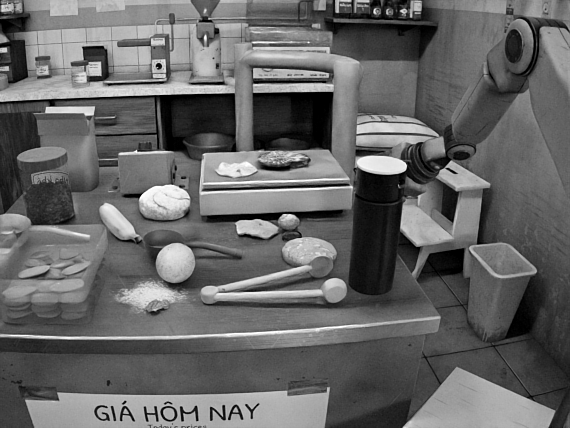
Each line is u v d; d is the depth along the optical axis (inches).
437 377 63.53
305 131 118.31
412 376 27.51
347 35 112.79
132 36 107.02
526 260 68.30
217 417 26.81
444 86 102.99
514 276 64.28
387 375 27.21
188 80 97.20
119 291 27.78
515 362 65.00
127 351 23.99
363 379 27.08
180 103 112.87
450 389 28.06
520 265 69.10
